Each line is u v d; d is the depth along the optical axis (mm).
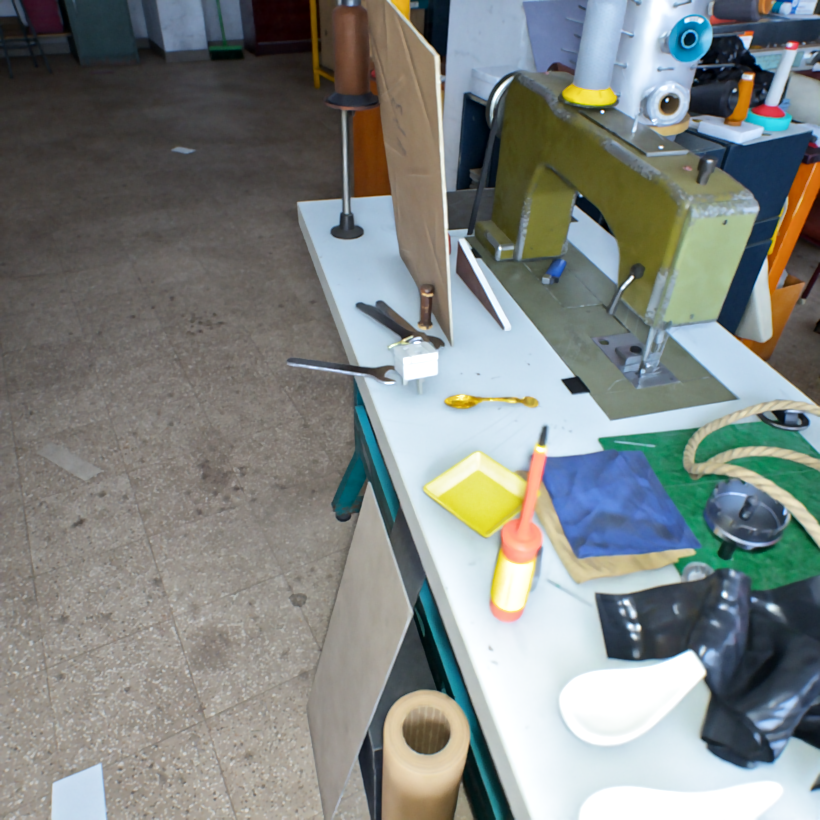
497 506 652
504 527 507
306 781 1160
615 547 604
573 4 1740
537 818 440
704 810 422
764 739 432
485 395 803
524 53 1761
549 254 1087
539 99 923
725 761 472
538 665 527
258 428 1896
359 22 857
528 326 933
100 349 2181
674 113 1244
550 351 884
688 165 727
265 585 1478
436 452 720
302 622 1408
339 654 1044
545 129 919
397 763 714
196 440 1848
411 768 709
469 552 614
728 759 473
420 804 754
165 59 5490
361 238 1143
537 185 987
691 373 855
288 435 1877
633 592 559
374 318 921
